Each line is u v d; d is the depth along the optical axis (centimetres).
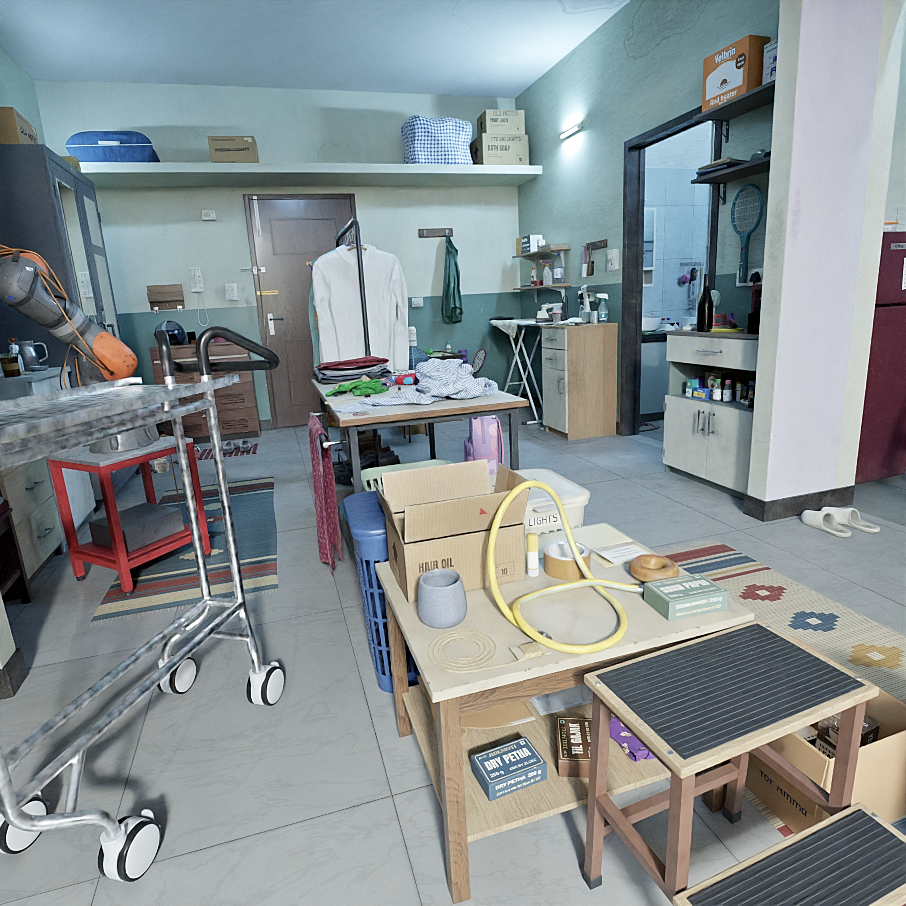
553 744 125.9
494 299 590.8
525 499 121.2
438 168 494.2
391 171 483.7
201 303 512.8
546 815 109.6
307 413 560.3
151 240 491.0
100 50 403.8
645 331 477.9
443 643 106.0
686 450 330.6
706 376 333.3
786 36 229.0
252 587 234.2
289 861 116.2
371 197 535.3
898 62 239.1
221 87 481.8
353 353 314.9
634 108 388.2
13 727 159.5
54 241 301.9
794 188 237.3
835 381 266.1
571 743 120.5
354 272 305.8
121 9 352.1
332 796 131.4
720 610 111.3
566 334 425.7
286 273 527.8
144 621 212.9
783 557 234.3
